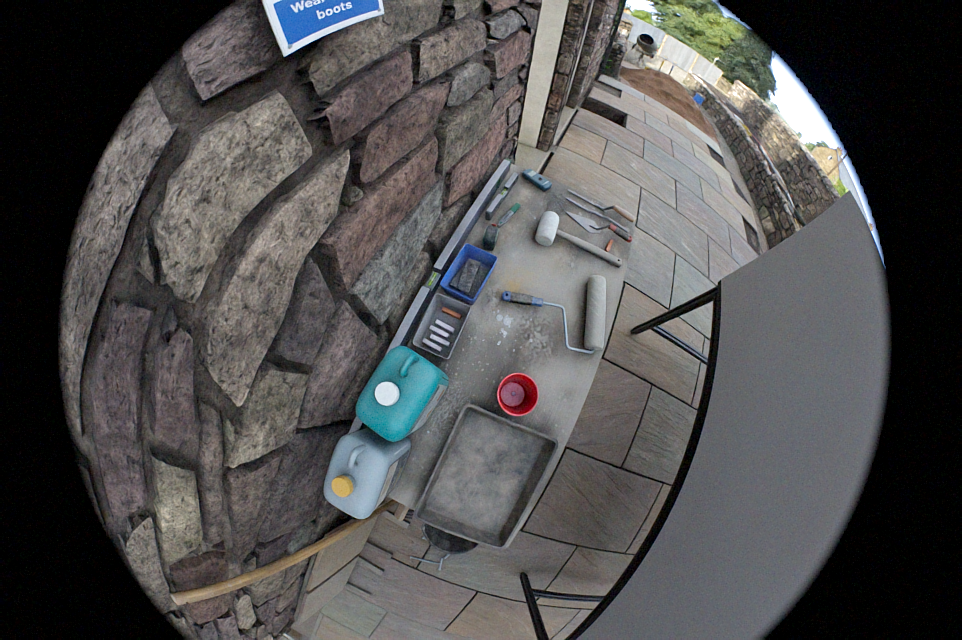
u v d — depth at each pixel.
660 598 0.347
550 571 1.238
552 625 1.094
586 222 0.854
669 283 1.670
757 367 0.470
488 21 0.280
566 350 0.759
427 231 0.719
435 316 0.774
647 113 2.329
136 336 0.092
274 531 0.441
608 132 2.077
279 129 0.167
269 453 0.416
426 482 0.675
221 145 0.111
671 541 0.489
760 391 0.430
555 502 1.357
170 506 0.118
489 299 0.787
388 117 0.310
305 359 0.417
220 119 0.092
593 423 1.459
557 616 1.120
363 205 0.395
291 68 0.120
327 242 0.368
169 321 0.140
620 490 1.360
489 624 1.115
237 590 0.249
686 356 1.550
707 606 0.179
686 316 1.615
